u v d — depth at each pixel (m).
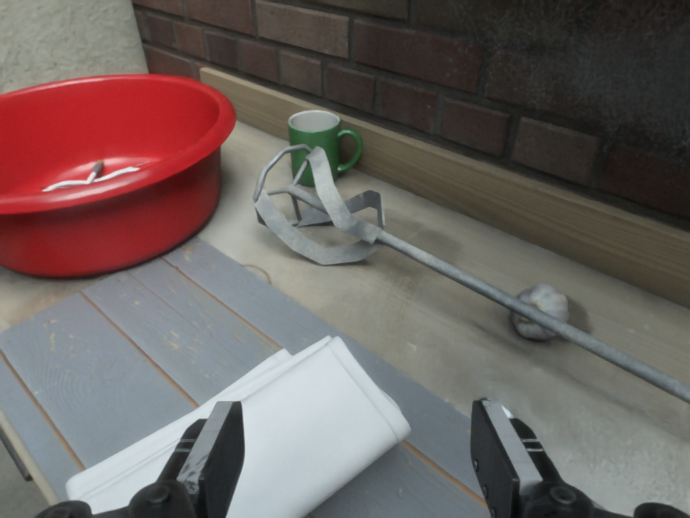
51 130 0.745
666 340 0.503
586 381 0.462
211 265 0.598
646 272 0.551
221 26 0.922
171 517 0.098
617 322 0.523
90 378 0.464
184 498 0.103
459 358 0.485
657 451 0.406
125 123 0.785
